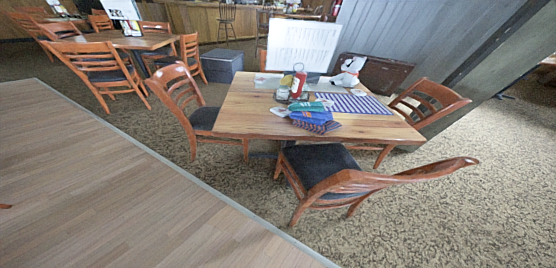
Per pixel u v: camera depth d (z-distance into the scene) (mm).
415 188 1393
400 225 1143
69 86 2415
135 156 1473
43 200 1123
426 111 1440
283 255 965
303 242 1023
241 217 1118
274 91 976
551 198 1401
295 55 785
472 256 1022
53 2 2783
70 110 1954
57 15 2880
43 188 1189
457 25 2137
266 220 1112
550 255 1055
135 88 1855
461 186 1440
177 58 2320
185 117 1078
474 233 1132
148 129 1772
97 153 1472
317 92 1071
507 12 1897
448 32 2214
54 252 909
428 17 2216
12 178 1234
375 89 2867
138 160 1440
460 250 1044
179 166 1416
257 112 832
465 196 1362
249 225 1082
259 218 1117
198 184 1291
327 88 1133
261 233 1049
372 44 2701
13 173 1266
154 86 873
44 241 945
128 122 1844
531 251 1066
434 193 1366
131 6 1844
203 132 1202
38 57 3277
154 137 1680
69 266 867
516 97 3225
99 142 1578
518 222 1215
